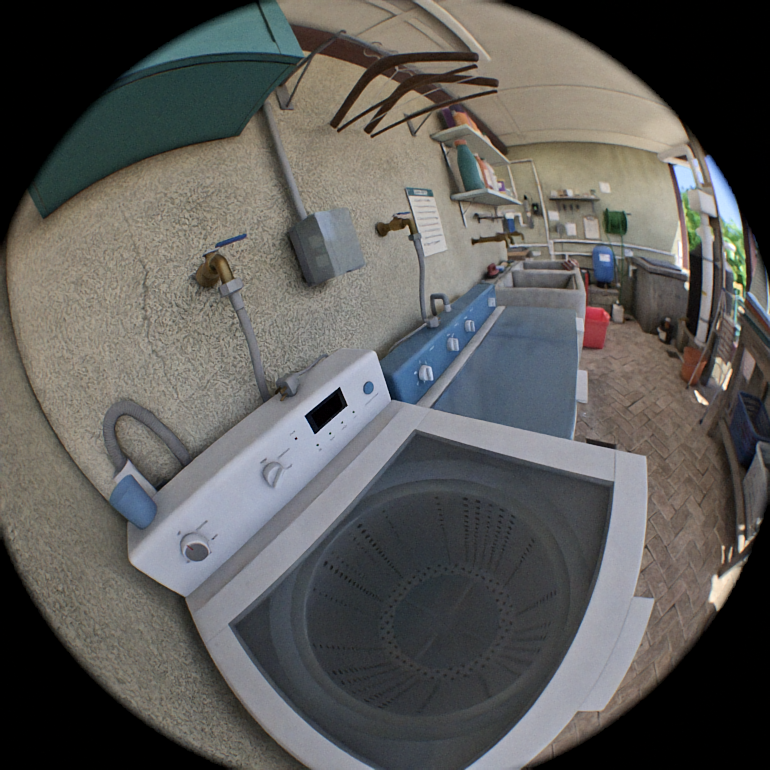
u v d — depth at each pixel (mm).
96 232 162
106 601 82
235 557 285
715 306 496
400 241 741
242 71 98
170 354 339
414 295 839
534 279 1292
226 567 270
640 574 425
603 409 1246
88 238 152
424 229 818
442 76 200
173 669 80
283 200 430
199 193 292
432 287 922
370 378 465
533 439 308
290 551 270
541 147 1662
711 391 710
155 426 296
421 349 599
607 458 230
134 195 192
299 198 426
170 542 215
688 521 394
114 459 234
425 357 608
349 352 488
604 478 212
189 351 366
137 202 204
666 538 444
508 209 2572
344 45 281
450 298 1046
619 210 1509
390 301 753
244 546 301
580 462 247
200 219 315
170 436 319
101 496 230
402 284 783
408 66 266
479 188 850
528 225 2498
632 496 172
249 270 420
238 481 296
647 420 994
